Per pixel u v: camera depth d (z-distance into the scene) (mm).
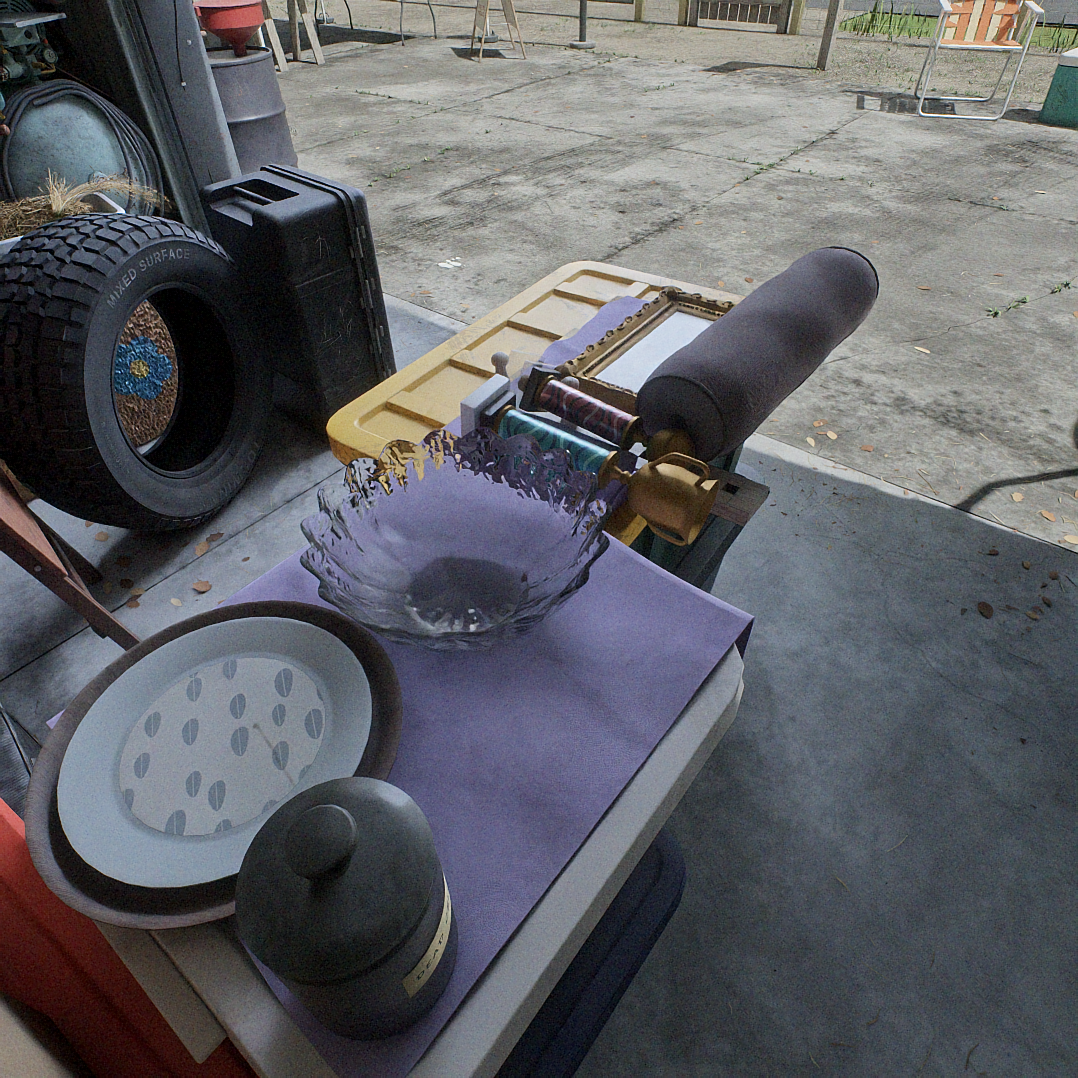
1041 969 1158
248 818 490
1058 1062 1068
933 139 4653
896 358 2601
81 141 2793
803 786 1398
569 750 540
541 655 604
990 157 4340
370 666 586
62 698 1594
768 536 1924
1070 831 1321
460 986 426
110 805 498
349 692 557
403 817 368
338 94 6078
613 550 695
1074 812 1347
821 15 8671
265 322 2068
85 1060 474
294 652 591
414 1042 409
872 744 1462
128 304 1586
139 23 2811
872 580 1797
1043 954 1174
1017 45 4715
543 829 496
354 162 4590
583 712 565
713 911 1234
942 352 2625
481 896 464
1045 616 1698
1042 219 3572
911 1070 1065
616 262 3306
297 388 2197
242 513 2049
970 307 2885
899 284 3059
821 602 1747
